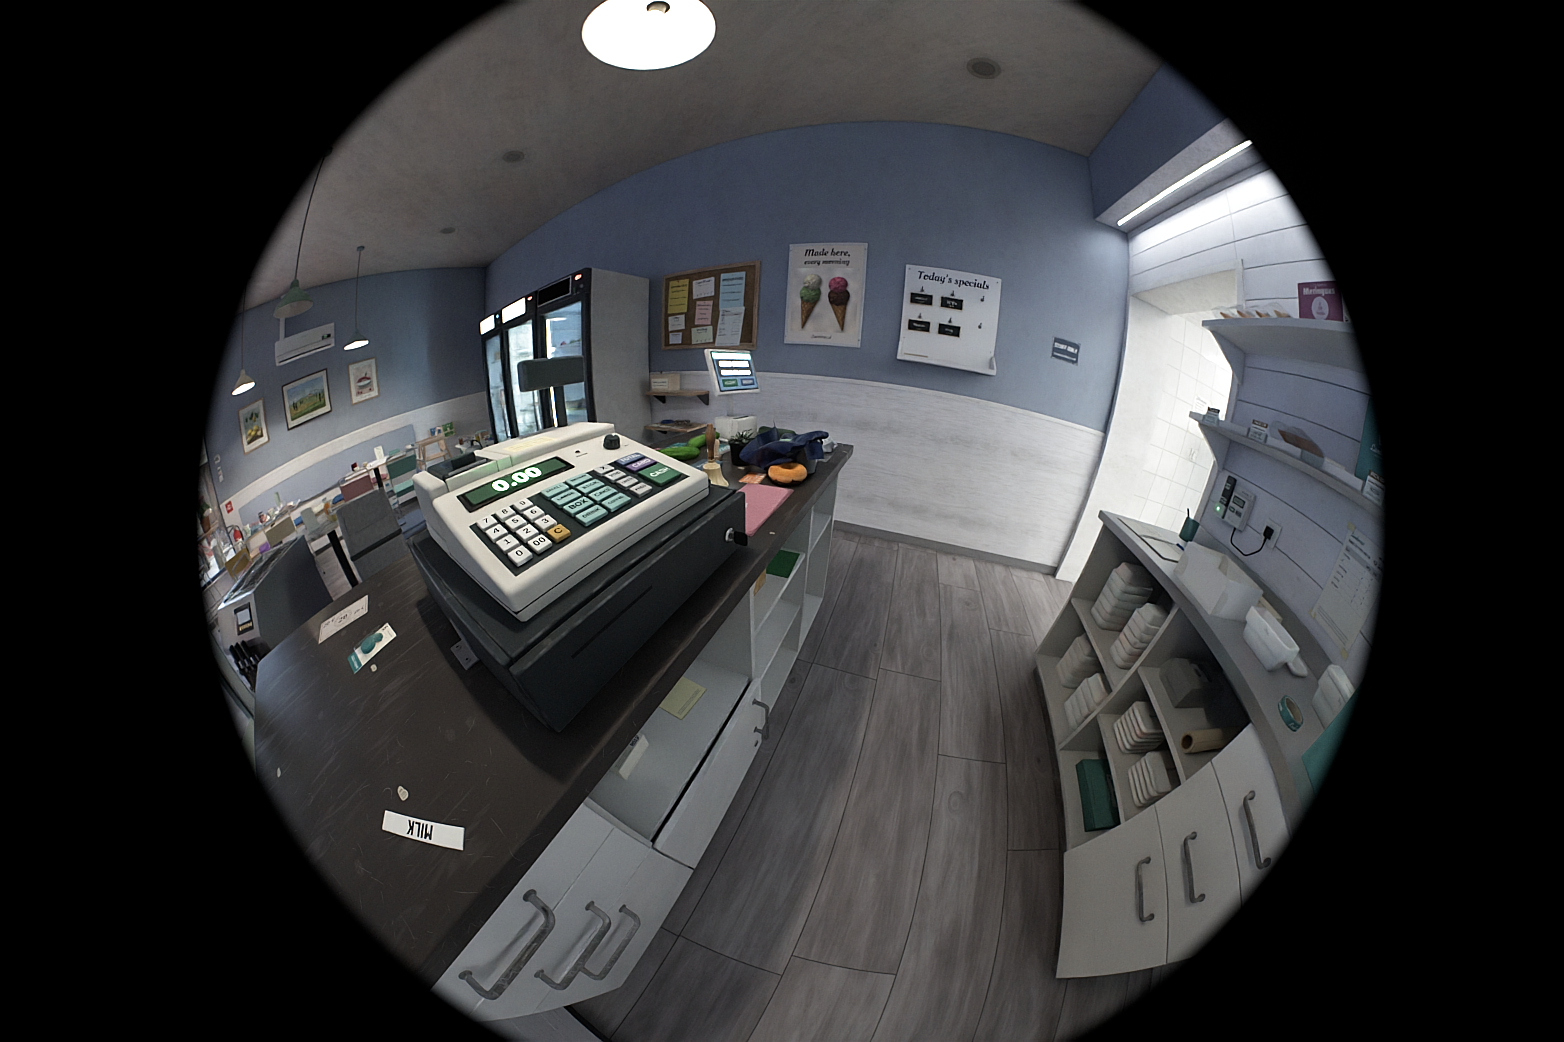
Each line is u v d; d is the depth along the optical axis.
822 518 1.414
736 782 0.769
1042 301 1.432
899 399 2.046
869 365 2.024
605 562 0.319
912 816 0.788
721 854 0.669
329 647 0.160
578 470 0.388
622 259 2.201
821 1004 0.232
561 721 0.224
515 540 0.248
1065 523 1.927
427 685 0.215
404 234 0.986
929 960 0.325
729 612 0.464
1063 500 1.876
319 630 0.165
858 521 2.520
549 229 2.234
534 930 0.105
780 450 0.842
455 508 0.251
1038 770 0.852
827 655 1.469
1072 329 1.423
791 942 0.424
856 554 2.291
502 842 0.119
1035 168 0.986
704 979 0.288
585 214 2.066
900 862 0.645
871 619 1.702
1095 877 0.295
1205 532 0.686
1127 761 0.509
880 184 1.430
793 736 1.088
